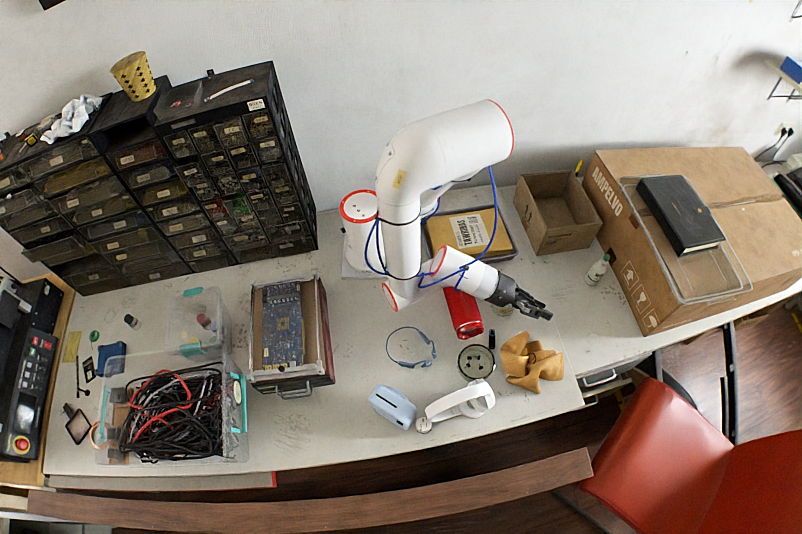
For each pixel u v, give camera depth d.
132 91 0.667
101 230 0.896
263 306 0.945
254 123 0.799
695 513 0.888
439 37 0.843
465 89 0.988
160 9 0.626
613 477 0.985
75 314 1.071
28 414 0.801
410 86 0.953
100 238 0.969
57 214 0.796
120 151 0.773
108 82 0.719
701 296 0.798
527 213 1.171
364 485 1.438
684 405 1.083
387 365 0.967
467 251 1.092
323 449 0.851
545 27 0.846
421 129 0.564
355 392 0.930
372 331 1.021
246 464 0.827
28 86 0.636
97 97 0.707
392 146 0.578
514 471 0.761
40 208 0.789
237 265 1.156
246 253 1.152
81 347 1.001
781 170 1.341
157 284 1.129
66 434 0.838
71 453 0.808
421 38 0.839
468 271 0.821
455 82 0.964
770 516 0.646
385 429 0.876
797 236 0.890
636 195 0.989
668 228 0.880
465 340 0.997
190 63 0.756
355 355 0.985
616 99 1.076
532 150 1.227
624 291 1.065
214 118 0.722
